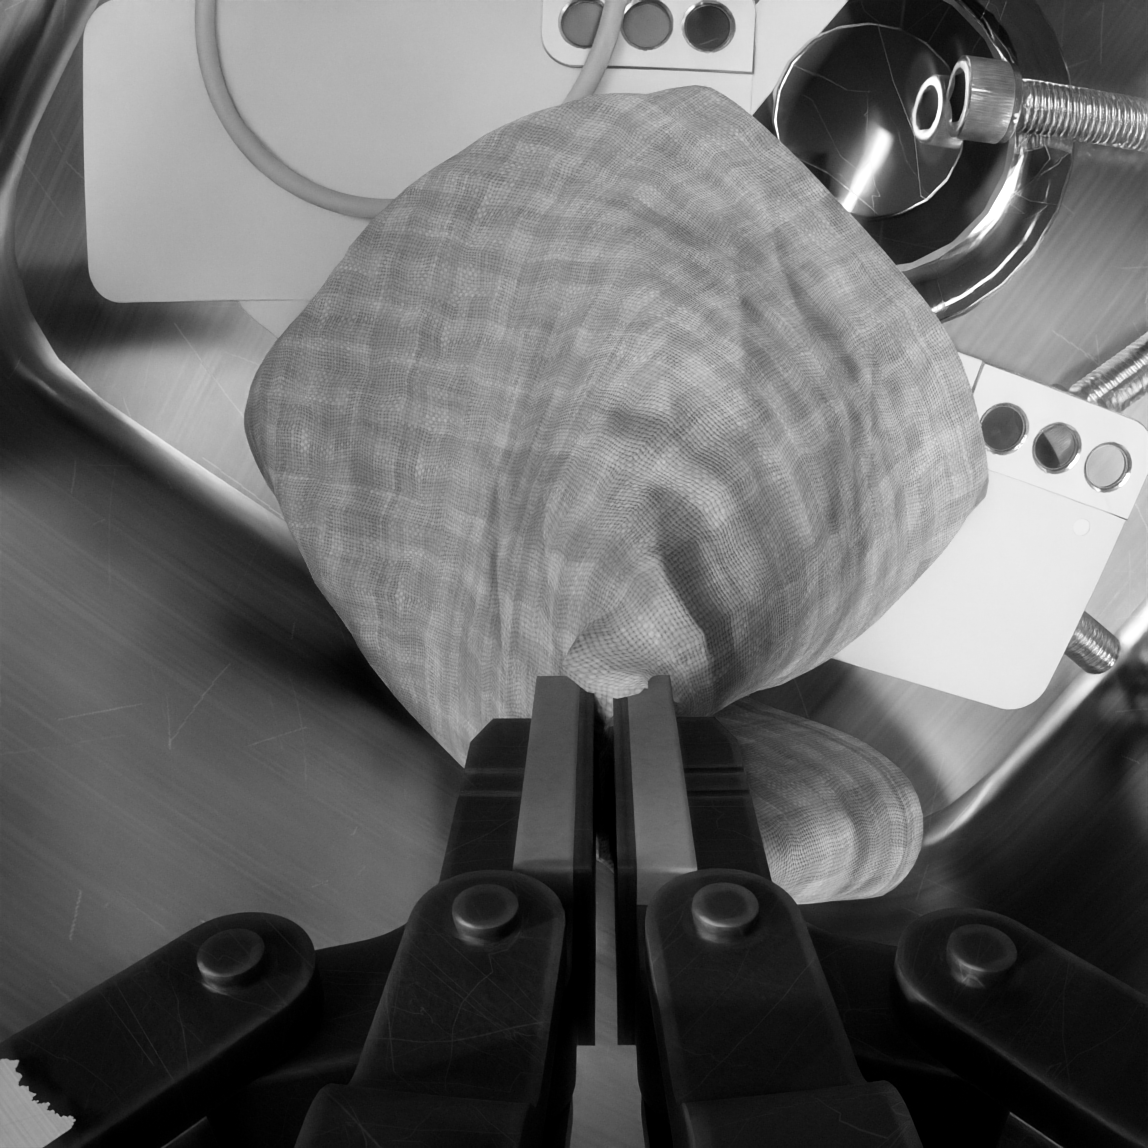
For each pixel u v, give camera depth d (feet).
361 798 0.563
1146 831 0.593
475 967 0.209
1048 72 0.569
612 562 0.389
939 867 0.744
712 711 0.406
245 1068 0.188
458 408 0.591
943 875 0.734
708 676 0.379
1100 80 0.571
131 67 0.604
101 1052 0.178
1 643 0.481
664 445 0.421
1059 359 0.636
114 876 0.418
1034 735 0.731
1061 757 0.709
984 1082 0.185
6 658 0.475
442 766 0.632
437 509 0.595
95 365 0.684
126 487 0.661
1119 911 0.576
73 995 0.358
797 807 0.481
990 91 0.525
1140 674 0.678
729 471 0.416
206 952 0.204
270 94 0.607
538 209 0.566
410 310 0.590
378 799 0.571
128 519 0.635
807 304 0.540
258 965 0.202
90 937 0.385
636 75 0.590
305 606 0.683
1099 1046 0.178
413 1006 0.197
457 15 0.583
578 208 0.554
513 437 0.549
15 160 0.632
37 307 0.672
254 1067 0.191
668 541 0.383
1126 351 0.606
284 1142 0.203
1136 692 0.672
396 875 0.530
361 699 0.638
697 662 0.372
